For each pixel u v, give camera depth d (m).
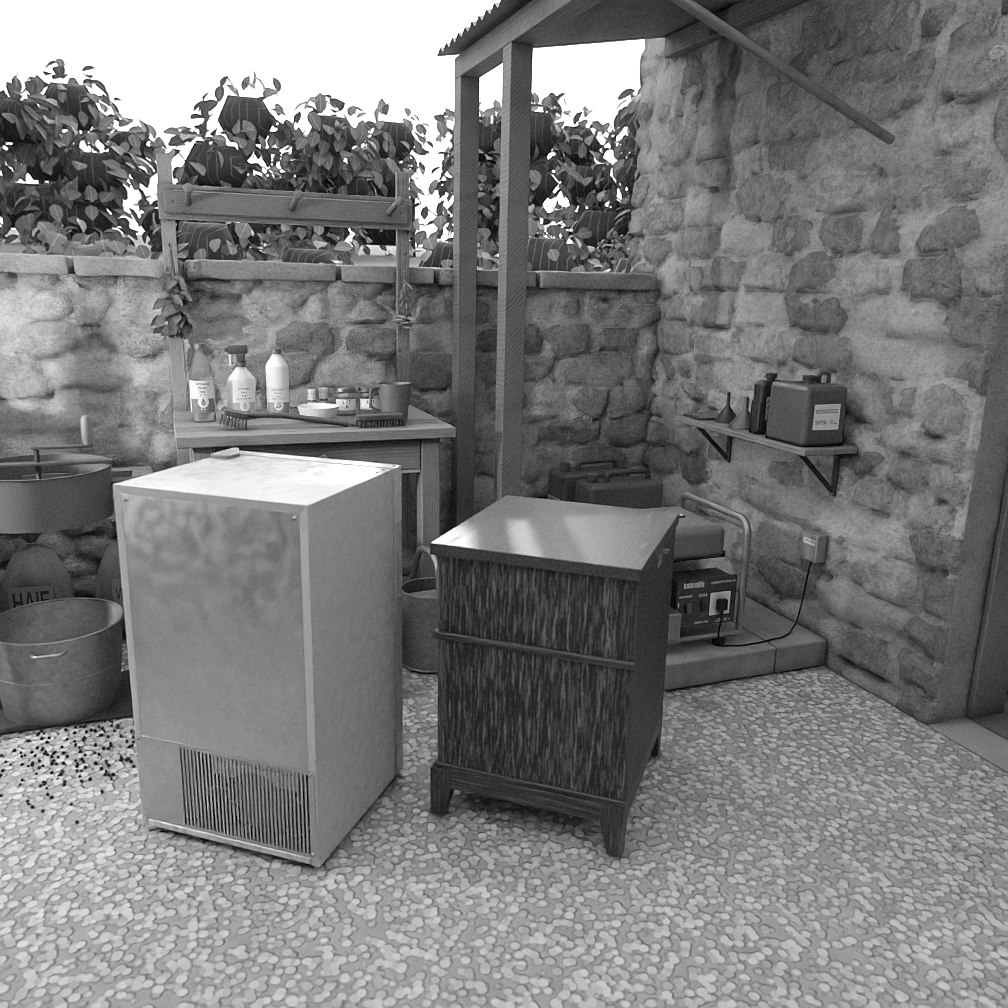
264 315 3.443
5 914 1.814
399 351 3.599
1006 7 2.303
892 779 2.403
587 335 3.965
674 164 3.852
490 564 1.993
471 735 2.114
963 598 2.637
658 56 3.908
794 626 3.165
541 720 2.040
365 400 3.322
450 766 2.147
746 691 2.914
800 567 3.251
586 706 1.993
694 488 3.884
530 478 4.041
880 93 2.734
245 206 3.221
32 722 2.564
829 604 3.100
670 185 3.875
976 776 2.429
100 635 2.590
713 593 2.984
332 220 3.345
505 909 1.864
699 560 3.852
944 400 2.580
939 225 2.550
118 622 2.658
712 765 2.453
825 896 1.927
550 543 2.035
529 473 4.031
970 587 2.636
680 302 3.874
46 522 2.413
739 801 2.283
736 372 3.529
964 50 2.440
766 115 3.272
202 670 1.937
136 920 1.806
